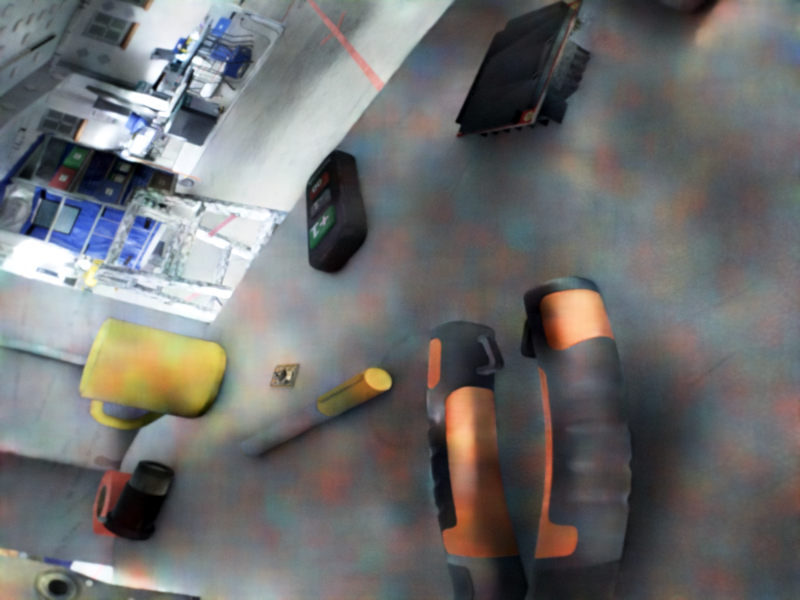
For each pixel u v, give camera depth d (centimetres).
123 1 1551.9
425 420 24.0
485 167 27.6
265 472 34.5
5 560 29.1
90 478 81.7
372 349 29.7
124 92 1683.2
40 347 90.5
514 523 18.0
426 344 26.0
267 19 628.7
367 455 26.4
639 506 14.7
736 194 15.9
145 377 44.7
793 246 13.9
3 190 507.1
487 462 17.9
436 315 26.2
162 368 45.3
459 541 16.3
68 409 85.6
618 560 13.5
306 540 27.7
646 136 19.7
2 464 76.7
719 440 13.7
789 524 11.2
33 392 84.7
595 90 22.9
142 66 1689.9
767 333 13.7
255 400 40.0
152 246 588.4
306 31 512.2
